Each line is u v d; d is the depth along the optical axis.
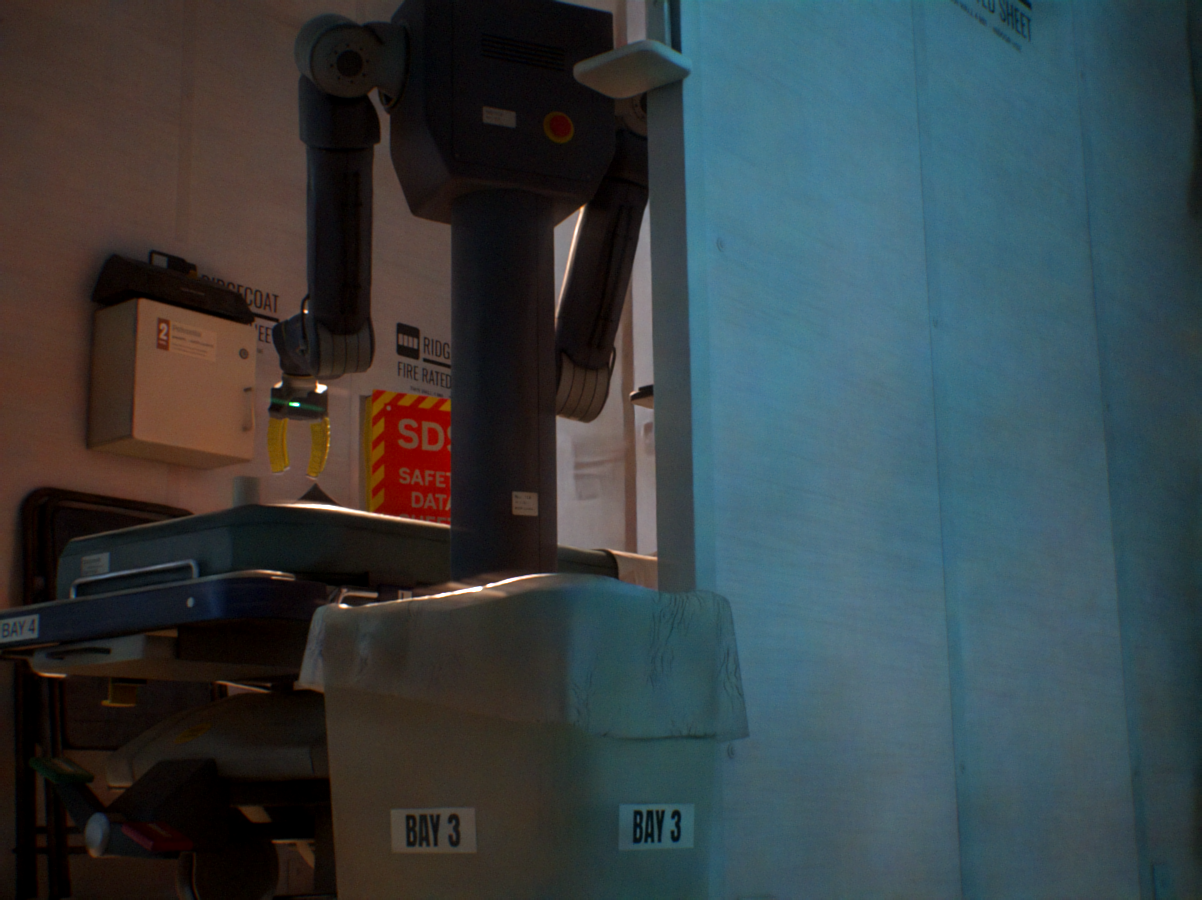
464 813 1.550
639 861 1.536
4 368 3.868
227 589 2.378
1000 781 2.356
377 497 3.127
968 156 2.559
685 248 1.939
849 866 2.026
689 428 1.898
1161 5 3.346
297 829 2.925
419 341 4.919
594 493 4.912
